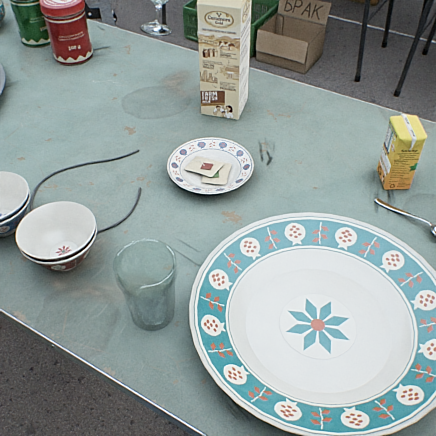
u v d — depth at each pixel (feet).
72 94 3.422
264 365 2.057
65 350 2.143
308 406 1.869
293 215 2.436
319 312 2.218
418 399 1.841
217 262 2.273
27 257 2.243
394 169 2.648
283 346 2.112
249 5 2.873
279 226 2.414
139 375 2.058
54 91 3.450
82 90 3.452
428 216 2.618
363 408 1.855
